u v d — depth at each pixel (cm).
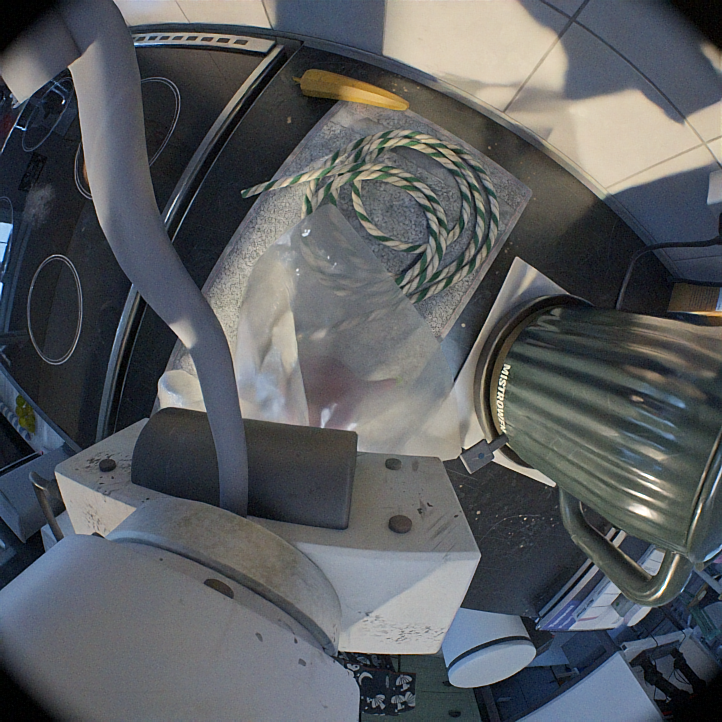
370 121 26.2
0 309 27.6
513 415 23.8
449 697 115.4
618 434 12.4
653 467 10.0
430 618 6.4
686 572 9.1
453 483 32.4
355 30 20.8
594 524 34.0
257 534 5.6
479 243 28.2
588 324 18.4
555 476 19.2
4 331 28.1
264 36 24.4
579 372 16.9
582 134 21.0
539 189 27.5
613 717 40.1
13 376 29.2
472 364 29.8
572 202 27.6
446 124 26.5
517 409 22.8
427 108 26.2
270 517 6.9
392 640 6.7
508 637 71.6
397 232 28.1
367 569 6.1
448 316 29.3
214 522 5.4
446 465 32.0
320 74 22.8
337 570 6.2
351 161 26.0
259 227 27.9
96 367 29.0
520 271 28.4
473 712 104.0
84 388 29.4
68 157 24.5
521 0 10.5
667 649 66.8
